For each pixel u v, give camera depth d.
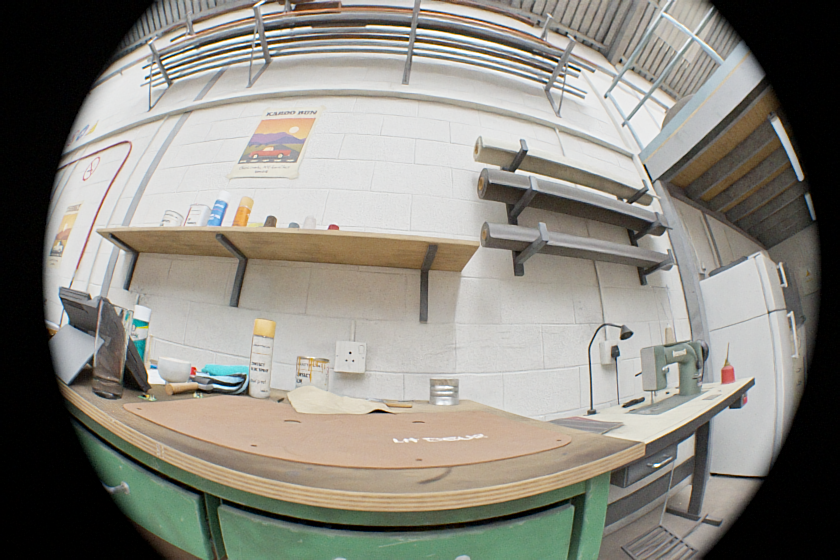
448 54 1.846
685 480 0.927
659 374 0.776
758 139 0.909
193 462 0.151
